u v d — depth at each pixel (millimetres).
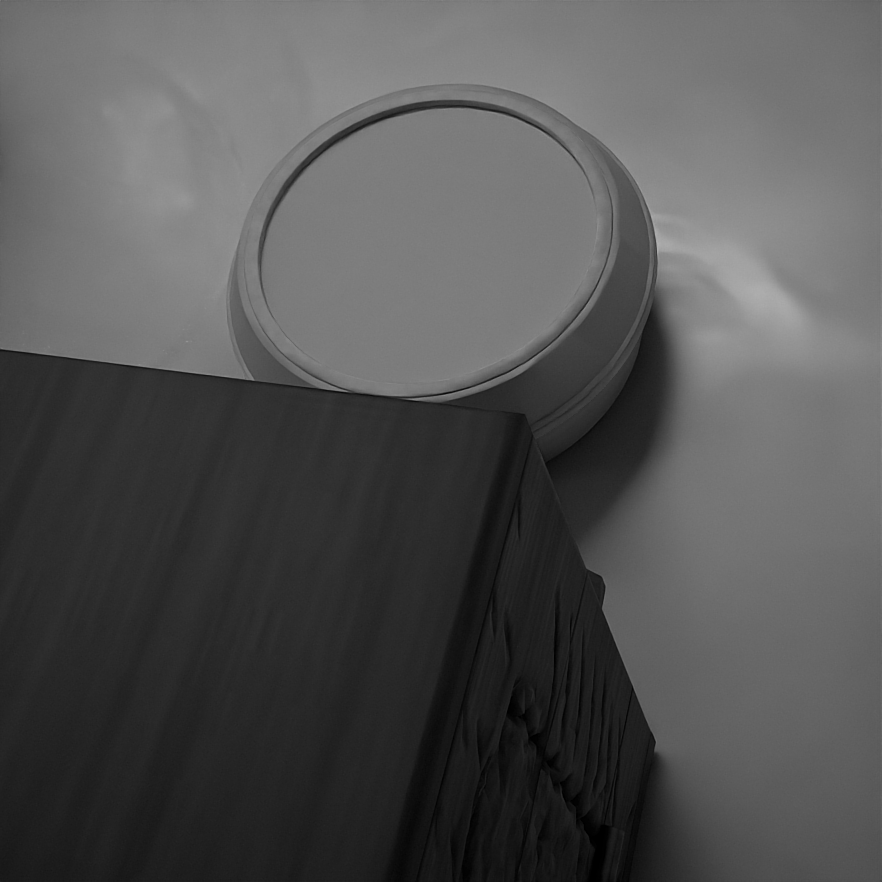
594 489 245
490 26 295
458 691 128
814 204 260
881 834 211
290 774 124
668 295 258
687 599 232
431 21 300
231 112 300
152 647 132
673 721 224
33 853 126
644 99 279
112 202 296
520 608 143
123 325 282
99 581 137
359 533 133
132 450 142
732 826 216
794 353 248
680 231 264
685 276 259
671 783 220
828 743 218
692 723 223
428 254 239
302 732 125
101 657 133
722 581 233
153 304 282
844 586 228
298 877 120
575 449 249
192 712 129
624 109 279
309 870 120
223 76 305
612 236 233
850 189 260
